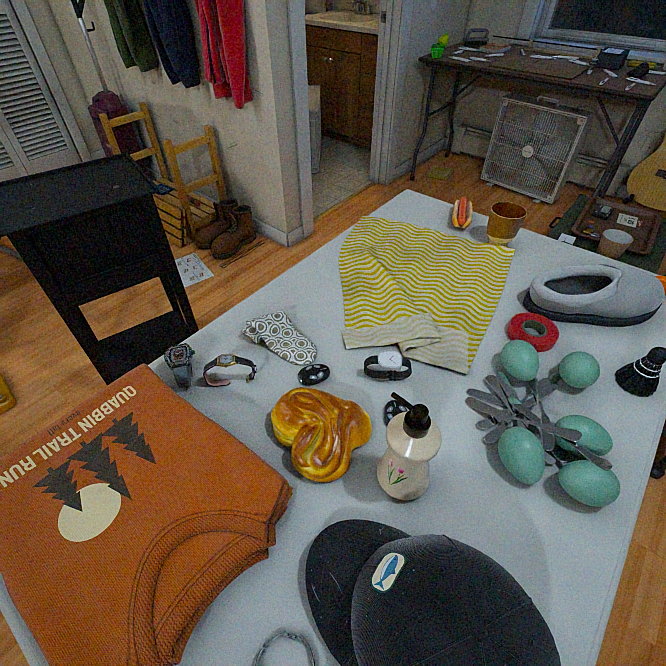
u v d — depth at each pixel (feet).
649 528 4.024
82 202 3.704
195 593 1.446
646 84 6.334
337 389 2.268
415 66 8.079
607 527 1.745
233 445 1.806
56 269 3.839
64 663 1.276
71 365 5.562
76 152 9.814
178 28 5.818
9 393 5.125
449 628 1.157
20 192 3.848
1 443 4.736
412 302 2.718
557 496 1.840
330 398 2.050
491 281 2.925
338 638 1.432
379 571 1.328
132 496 1.665
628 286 2.469
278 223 7.348
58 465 1.764
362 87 9.555
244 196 7.557
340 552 1.596
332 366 2.386
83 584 1.448
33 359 5.644
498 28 8.522
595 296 2.475
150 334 5.574
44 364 5.578
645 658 3.319
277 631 1.499
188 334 5.568
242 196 7.598
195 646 1.470
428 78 8.648
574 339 2.523
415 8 7.267
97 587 1.443
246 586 1.601
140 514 1.613
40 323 6.150
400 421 1.621
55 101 9.036
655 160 7.322
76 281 4.006
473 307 2.731
